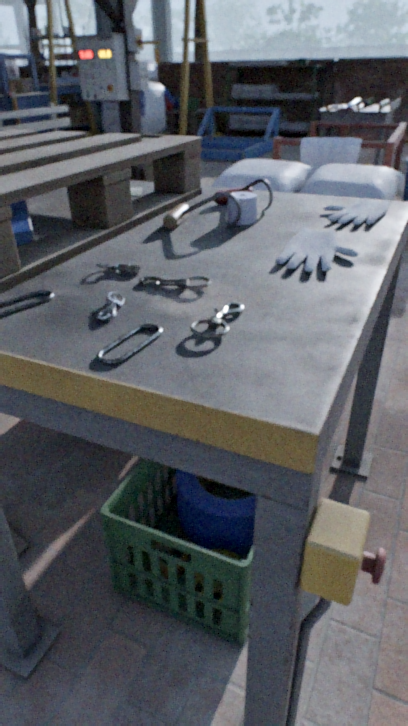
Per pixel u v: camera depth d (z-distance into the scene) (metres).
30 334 0.660
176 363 0.589
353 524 0.561
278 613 0.635
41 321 0.693
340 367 0.575
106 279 0.827
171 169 1.267
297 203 1.258
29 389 0.627
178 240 1.006
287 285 0.791
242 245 0.971
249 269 0.856
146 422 0.563
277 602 0.625
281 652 0.674
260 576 0.614
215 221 1.125
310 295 0.756
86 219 1.024
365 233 1.026
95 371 0.577
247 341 0.633
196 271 0.852
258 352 0.608
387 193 2.519
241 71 9.271
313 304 0.727
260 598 0.636
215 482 1.552
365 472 1.615
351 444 1.602
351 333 0.647
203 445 0.547
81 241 0.946
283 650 0.670
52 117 5.677
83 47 4.352
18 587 1.044
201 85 9.695
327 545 0.537
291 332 0.652
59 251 0.896
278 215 1.160
